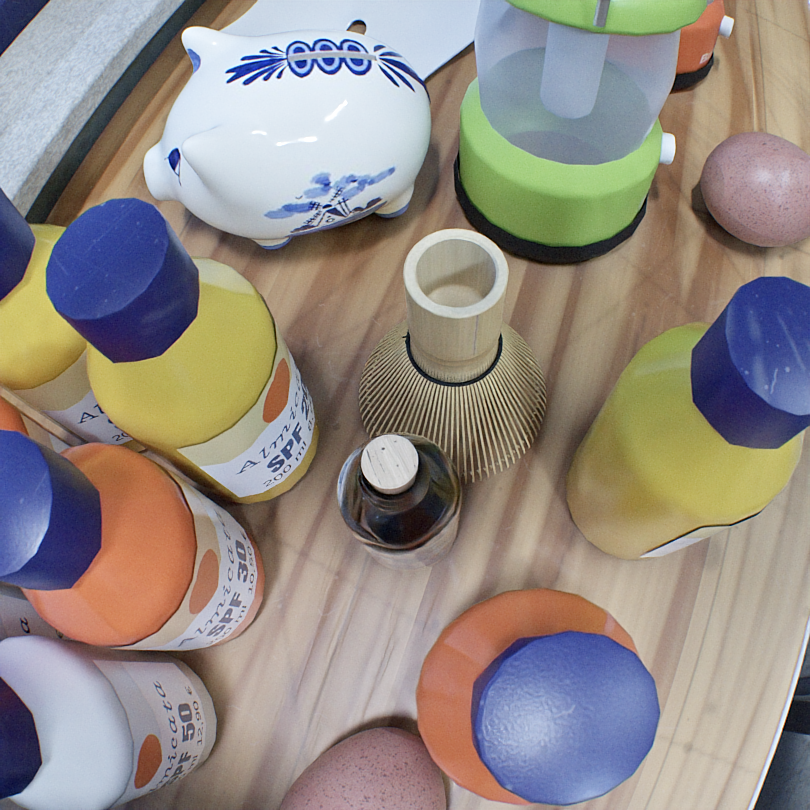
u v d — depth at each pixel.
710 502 0.175
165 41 0.393
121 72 0.325
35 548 0.129
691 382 0.165
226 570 0.216
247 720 0.255
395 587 0.273
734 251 0.322
